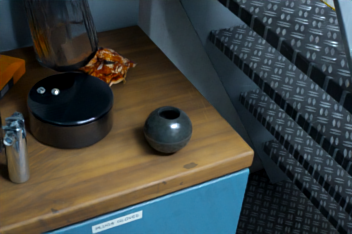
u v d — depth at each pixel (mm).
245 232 1770
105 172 733
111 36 1005
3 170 718
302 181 1651
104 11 998
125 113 834
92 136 761
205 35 1405
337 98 858
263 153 1817
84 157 752
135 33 1020
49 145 764
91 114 750
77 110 754
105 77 863
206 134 811
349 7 593
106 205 704
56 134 744
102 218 716
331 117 1160
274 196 1907
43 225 670
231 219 863
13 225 649
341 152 1073
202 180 770
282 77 1263
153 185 726
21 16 923
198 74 1589
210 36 1407
